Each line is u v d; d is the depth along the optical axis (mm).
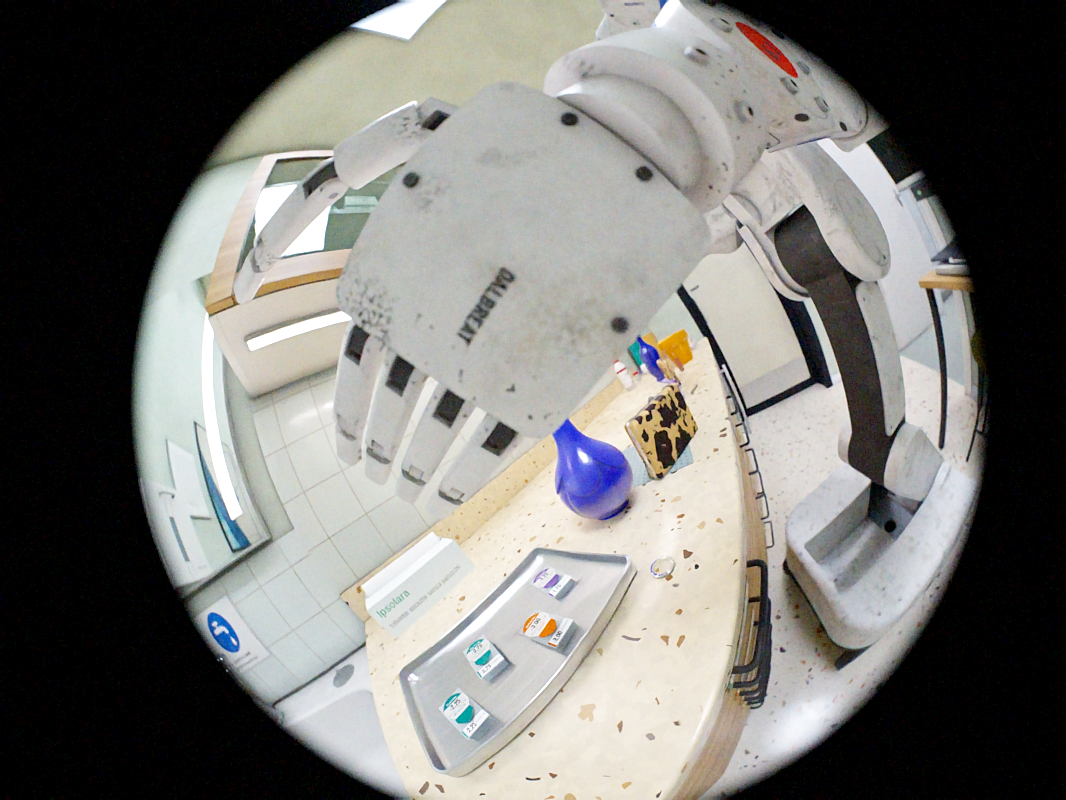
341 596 216
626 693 64
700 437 318
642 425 286
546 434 69
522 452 684
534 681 91
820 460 763
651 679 68
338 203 301
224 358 150
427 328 52
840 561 252
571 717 56
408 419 82
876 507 240
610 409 979
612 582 166
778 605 400
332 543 261
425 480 92
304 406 311
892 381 123
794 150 77
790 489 810
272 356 210
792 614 325
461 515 476
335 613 189
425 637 169
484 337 55
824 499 374
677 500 228
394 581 238
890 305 456
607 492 244
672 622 102
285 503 218
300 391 310
